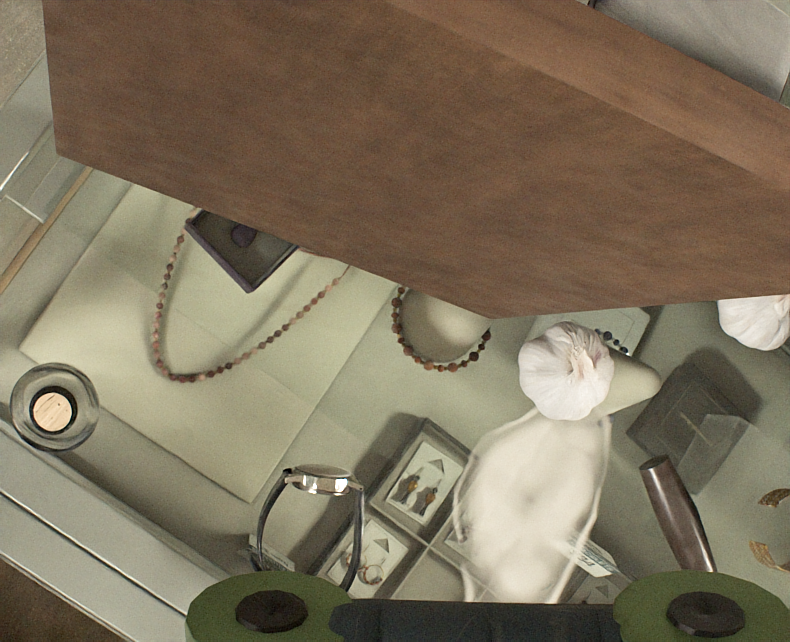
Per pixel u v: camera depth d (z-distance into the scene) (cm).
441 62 24.9
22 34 143.7
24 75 143.8
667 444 108.4
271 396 101.0
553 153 28.5
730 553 114.0
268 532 101.4
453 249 44.8
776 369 115.7
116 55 32.8
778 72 63.7
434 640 8.9
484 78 24.9
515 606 9.4
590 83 23.7
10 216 72.5
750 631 8.8
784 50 63.8
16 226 78.9
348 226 47.3
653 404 109.3
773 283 33.1
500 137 28.8
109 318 97.2
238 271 77.6
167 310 98.6
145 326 98.1
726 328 60.7
